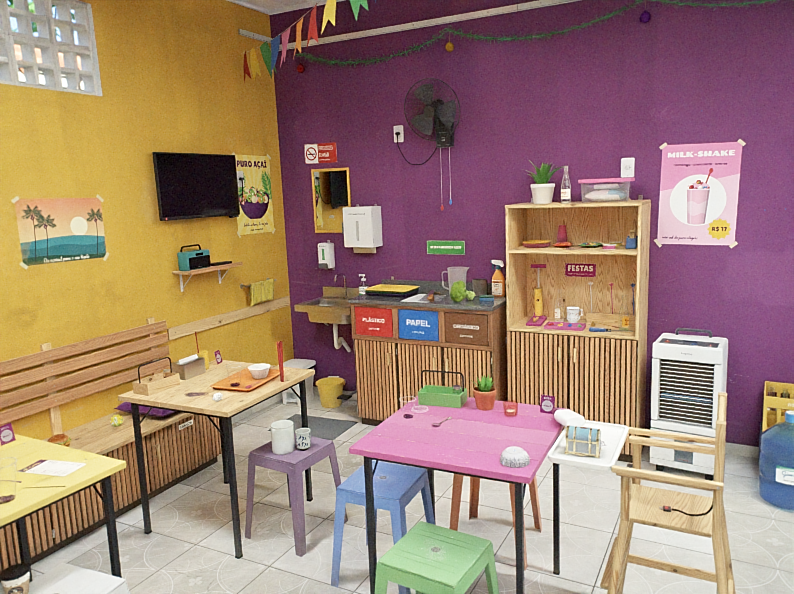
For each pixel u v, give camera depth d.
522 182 4.320
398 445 2.440
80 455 2.476
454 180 4.543
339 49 4.792
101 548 3.217
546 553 3.014
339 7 4.734
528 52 4.162
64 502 3.181
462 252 4.604
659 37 3.803
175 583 2.902
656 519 2.214
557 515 2.799
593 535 3.152
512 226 4.076
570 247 4.041
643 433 2.468
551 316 4.372
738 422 3.955
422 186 4.665
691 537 3.109
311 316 4.895
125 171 3.917
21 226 3.373
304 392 3.493
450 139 4.442
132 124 3.948
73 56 3.627
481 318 4.088
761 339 3.821
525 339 4.060
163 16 4.125
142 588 2.878
